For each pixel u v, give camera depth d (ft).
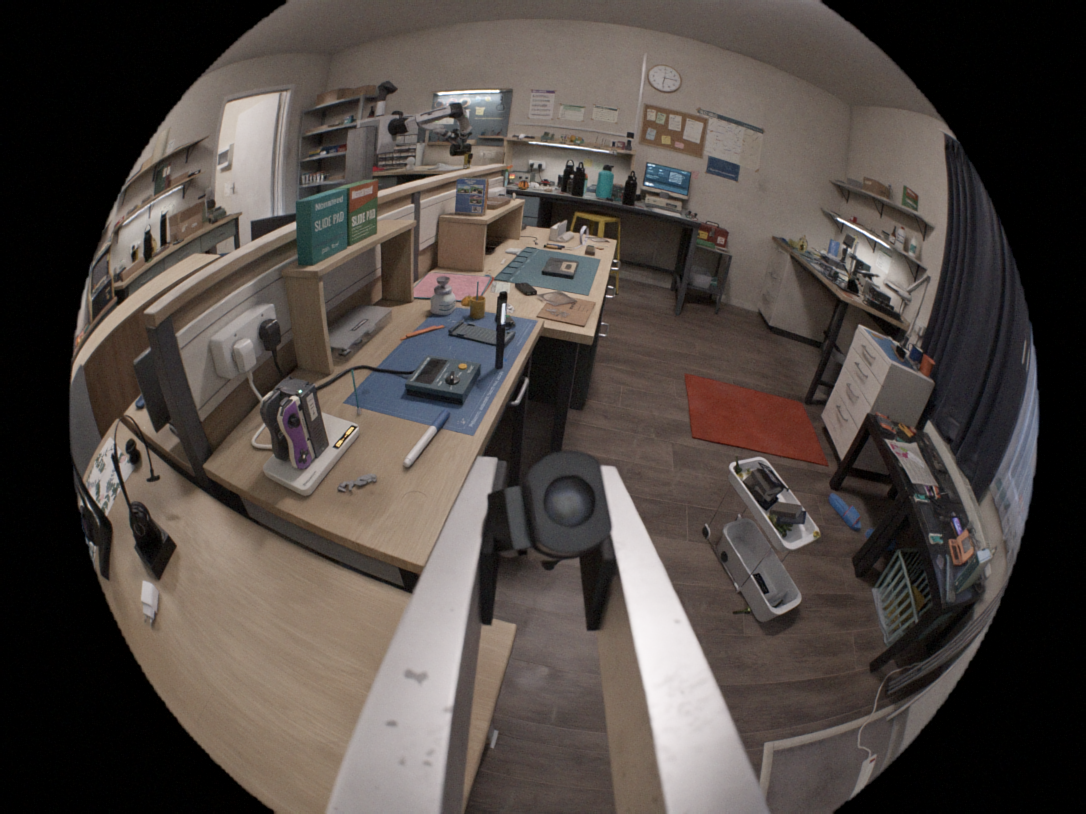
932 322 5.083
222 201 11.247
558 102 9.698
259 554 1.498
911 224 5.727
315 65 8.225
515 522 0.218
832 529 5.171
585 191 9.820
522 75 9.276
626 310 10.429
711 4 4.443
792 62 6.173
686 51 7.886
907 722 1.750
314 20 4.401
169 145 3.706
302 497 1.671
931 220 4.826
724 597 4.281
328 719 1.001
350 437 1.966
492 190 5.428
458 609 0.170
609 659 0.199
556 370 6.526
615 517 0.254
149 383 1.521
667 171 9.952
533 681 3.377
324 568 1.546
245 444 1.851
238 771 0.506
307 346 2.357
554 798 2.342
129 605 0.823
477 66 9.183
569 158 10.708
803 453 6.556
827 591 4.272
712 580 4.476
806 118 8.095
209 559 1.366
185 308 1.378
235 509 1.871
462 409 2.332
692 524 5.170
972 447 3.682
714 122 9.138
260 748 0.735
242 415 2.047
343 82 9.500
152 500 1.462
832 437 6.583
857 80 4.647
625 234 11.760
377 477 1.854
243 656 1.067
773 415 7.415
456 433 2.171
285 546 1.577
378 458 1.951
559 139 9.811
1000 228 1.712
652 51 8.142
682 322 10.339
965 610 2.414
